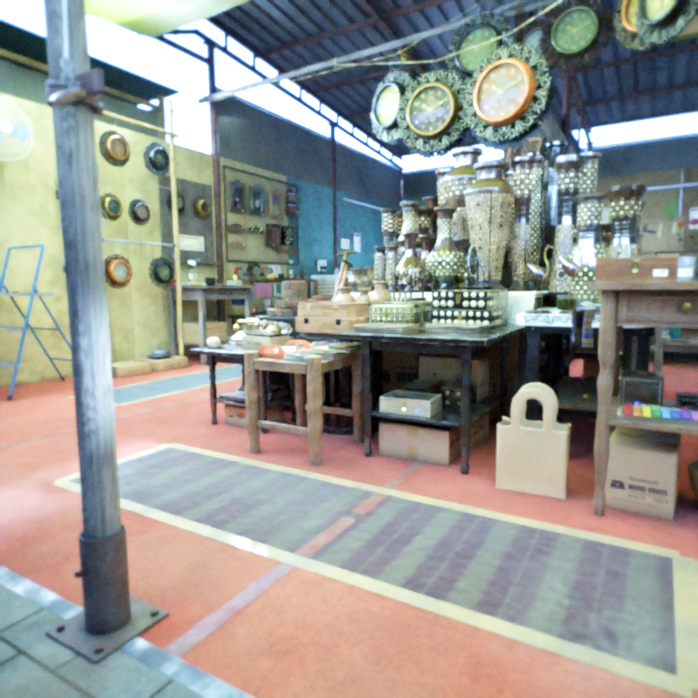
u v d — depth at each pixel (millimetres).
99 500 1073
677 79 6549
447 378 2458
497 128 3167
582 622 1133
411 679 975
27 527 1613
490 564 1372
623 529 1563
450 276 2825
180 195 5171
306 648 1062
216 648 1064
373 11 5249
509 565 1366
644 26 2518
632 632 1099
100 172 4522
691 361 4898
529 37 3856
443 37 5899
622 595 1230
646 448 1641
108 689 956
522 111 3037
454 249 2803
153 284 5058
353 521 1631
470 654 1040
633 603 1199
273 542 1501
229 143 5885
